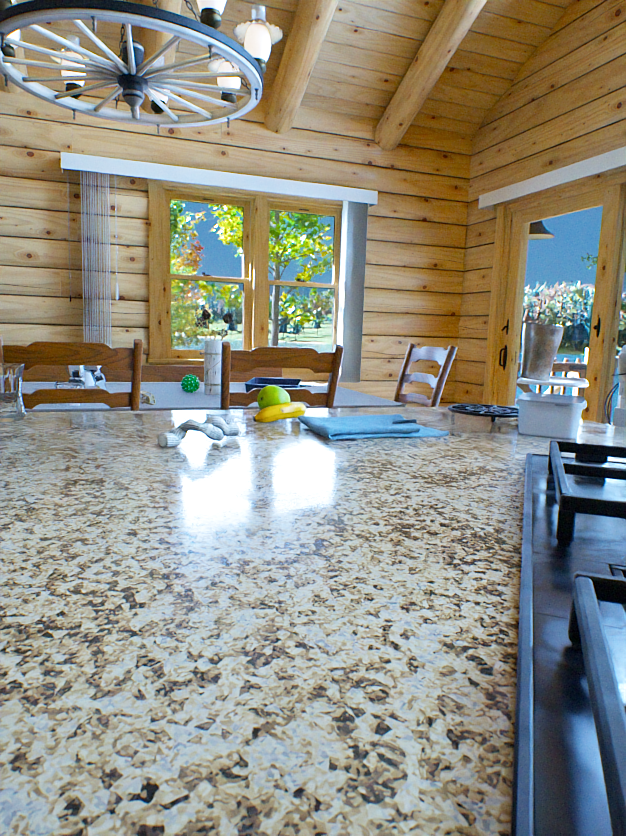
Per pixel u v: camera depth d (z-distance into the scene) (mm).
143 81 2520
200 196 4092
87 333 3891
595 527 561
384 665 330
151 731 270
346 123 4266
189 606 392
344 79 3982
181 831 217
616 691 225
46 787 235
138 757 254
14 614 373
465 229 4726
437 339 4793
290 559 478
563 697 293
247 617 380
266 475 749
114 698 293
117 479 706
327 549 502
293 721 280
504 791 241
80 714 280
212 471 761
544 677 310
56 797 231
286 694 301
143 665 322
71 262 3798
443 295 4751
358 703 295
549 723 273
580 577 332
